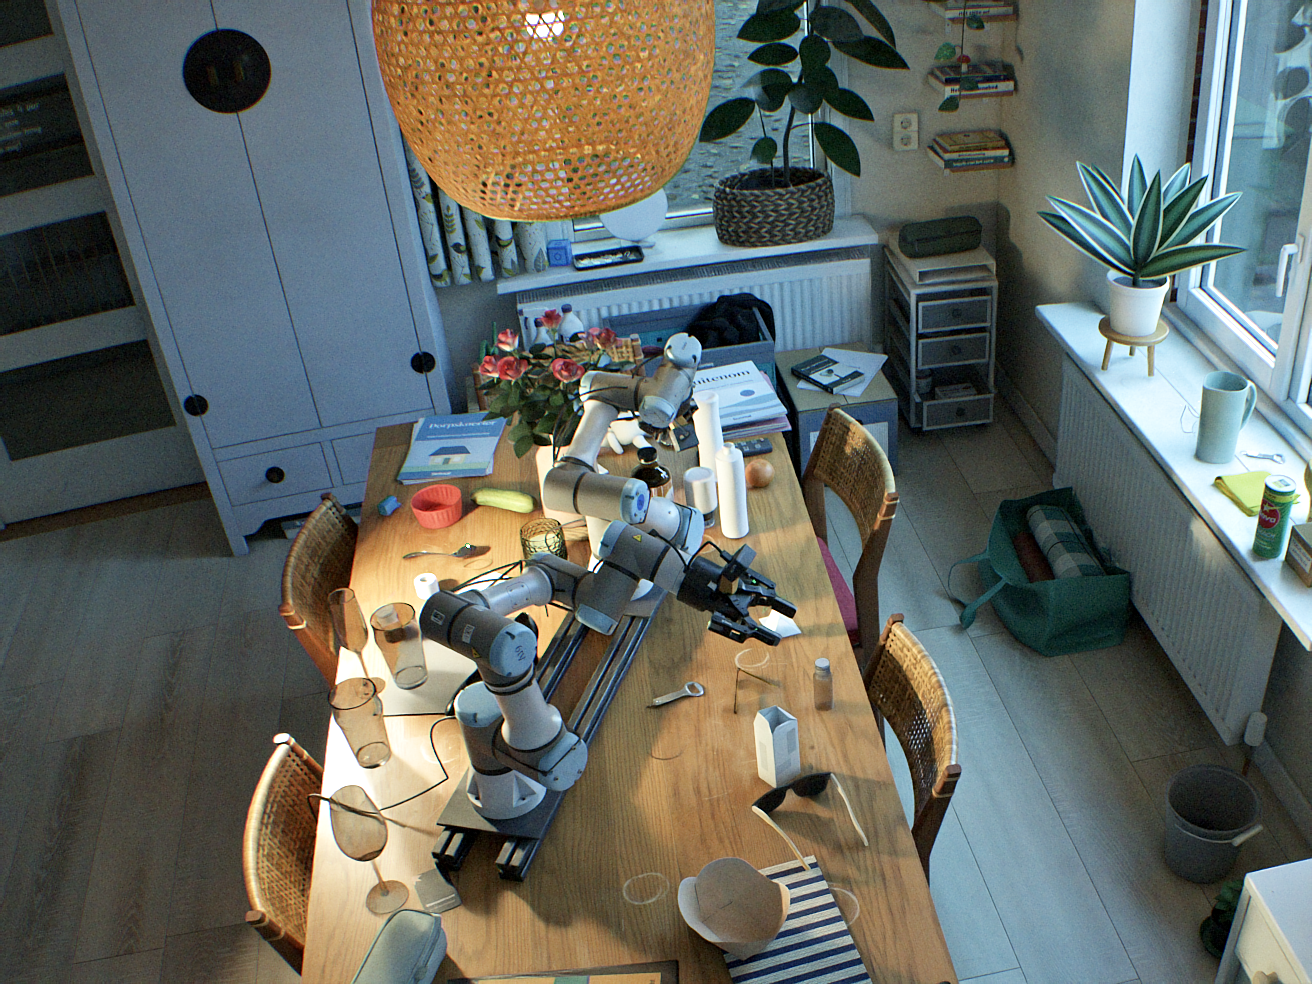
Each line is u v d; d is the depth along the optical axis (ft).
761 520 9.203
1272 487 8.849
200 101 10.379
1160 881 9.986
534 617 8.482
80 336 13.125
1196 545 10.295
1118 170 11.149
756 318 13.335
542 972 6.377
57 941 9.787
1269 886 6.429
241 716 11.679
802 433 13.548
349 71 10.578
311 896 6.810
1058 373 13.669
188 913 9.987
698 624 8.372
